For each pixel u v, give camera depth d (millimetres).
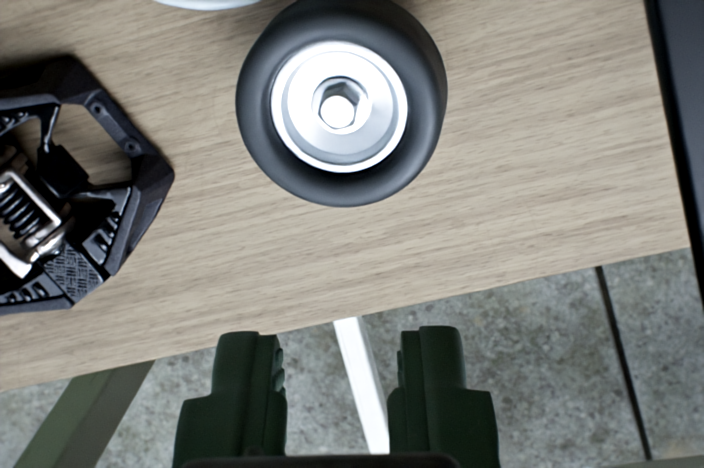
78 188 425
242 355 225
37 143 439
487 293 1387
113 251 432
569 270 431
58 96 414
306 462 143
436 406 208
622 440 1437
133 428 1528
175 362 1481
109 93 428
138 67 422
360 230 435
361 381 1300
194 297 455
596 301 1372
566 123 409
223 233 443
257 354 227
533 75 404
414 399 212
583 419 1434
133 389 739
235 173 433
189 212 442
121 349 469
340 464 142
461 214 427
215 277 451
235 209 439
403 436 203
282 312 452
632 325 1378
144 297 458
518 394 1433
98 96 424
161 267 452
